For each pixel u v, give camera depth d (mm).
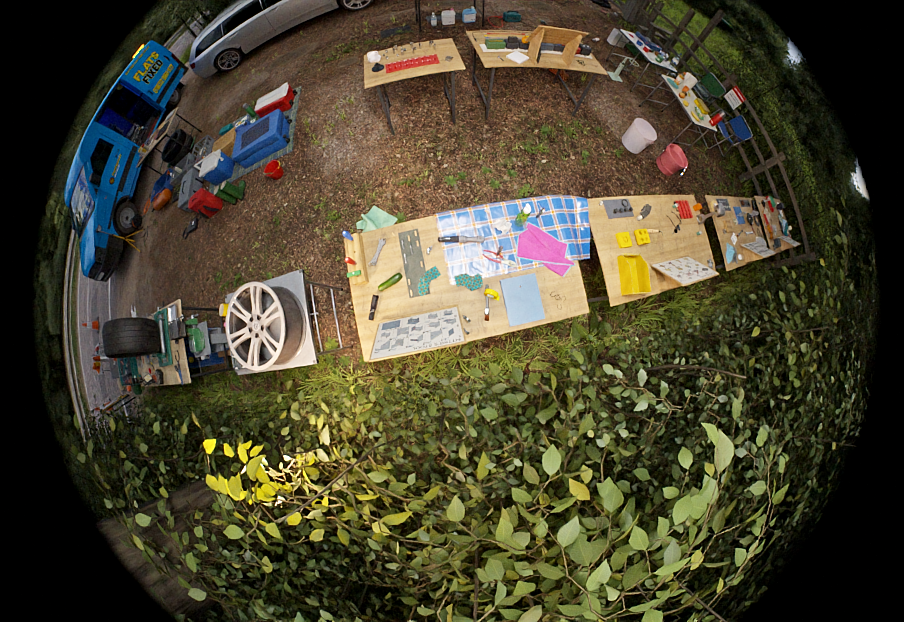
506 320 1413
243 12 1535
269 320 1252
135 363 1314
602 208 1455
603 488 539
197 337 1318
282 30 2270
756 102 1378
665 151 2074
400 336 1248
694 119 1600
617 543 595
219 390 2012
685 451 458
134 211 2123
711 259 1436
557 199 1450
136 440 462
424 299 1421
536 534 563
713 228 2158
